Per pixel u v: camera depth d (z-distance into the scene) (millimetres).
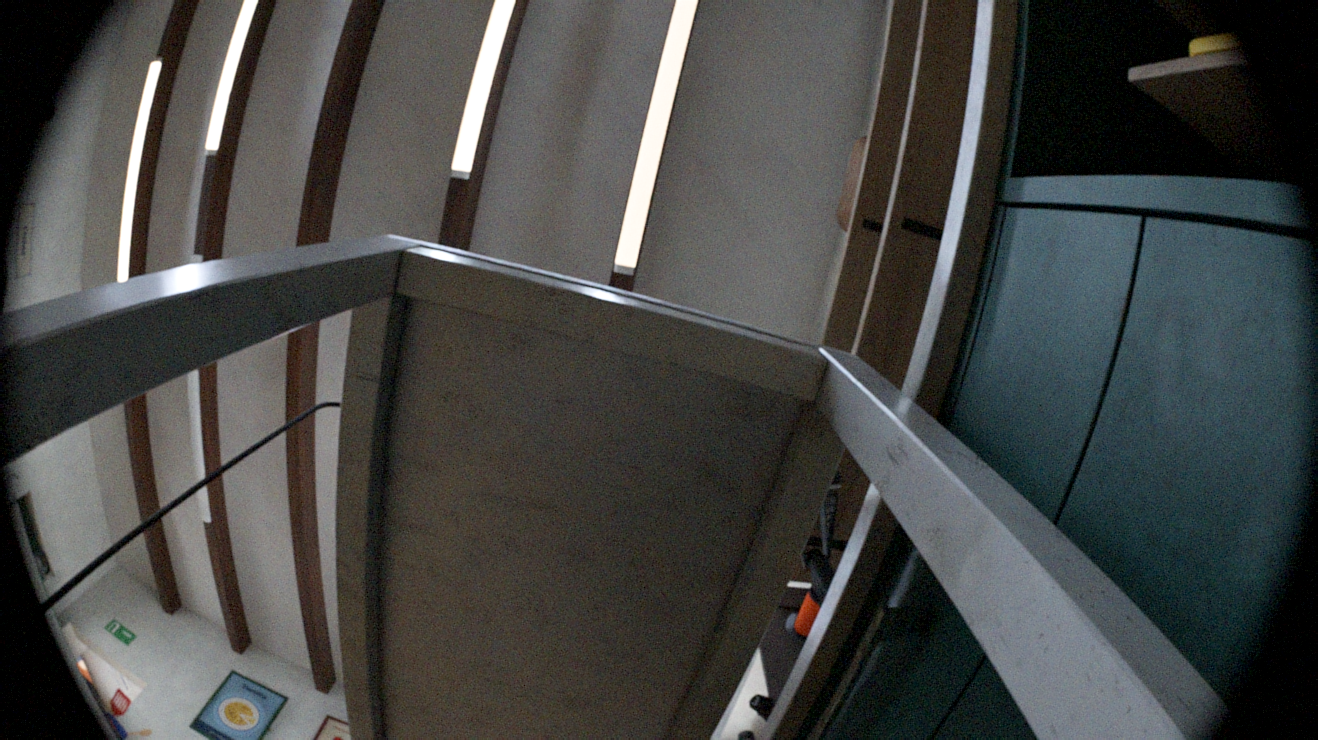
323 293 308
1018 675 142
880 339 1219
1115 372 230
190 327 191
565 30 2201
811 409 445
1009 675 146
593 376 467
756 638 488
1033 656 139
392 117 2287
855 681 362
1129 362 220
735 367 428
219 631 3005
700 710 512
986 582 179
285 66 2198
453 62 2230
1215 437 155
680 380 467
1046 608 143
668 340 424
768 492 490
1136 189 220
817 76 2241
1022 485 292
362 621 494
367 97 2259
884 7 2098
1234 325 151
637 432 478
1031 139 348
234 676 2701
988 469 247
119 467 2766
